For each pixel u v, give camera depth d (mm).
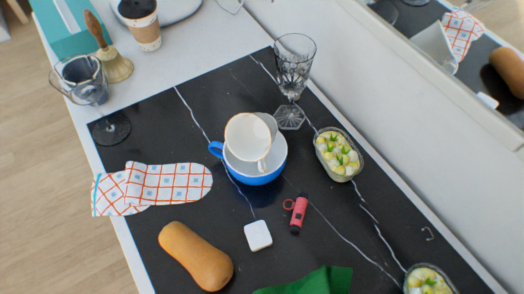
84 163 1559
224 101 763
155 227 613
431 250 585
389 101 619
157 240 600
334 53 699
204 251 538
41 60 1914
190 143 706
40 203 1458
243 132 630
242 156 592
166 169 672
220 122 733
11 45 1982
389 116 637
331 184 652
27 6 2172
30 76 1850
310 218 618
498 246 548
